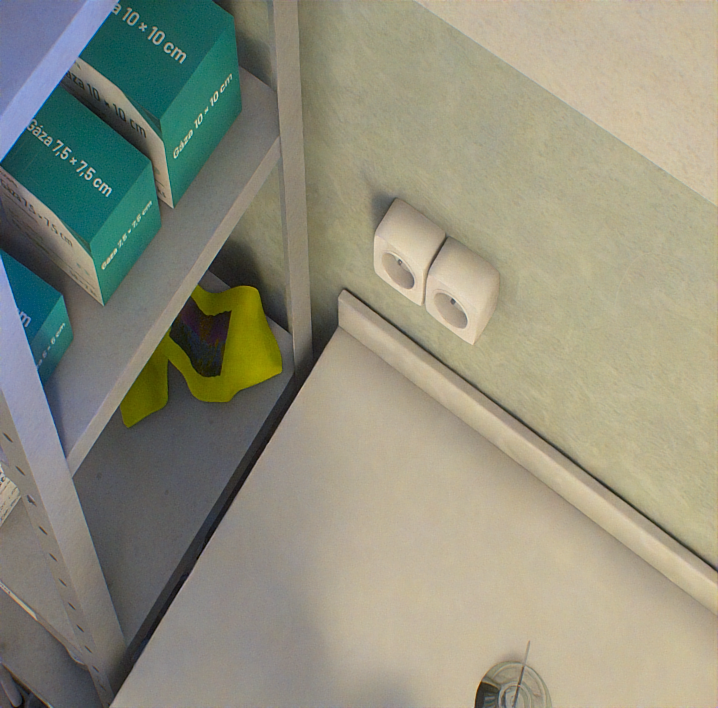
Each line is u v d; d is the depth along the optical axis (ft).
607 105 3.839
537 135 4.116
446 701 5.003
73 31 3.256
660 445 4.739
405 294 4.891
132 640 5.240
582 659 5.056
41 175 4.168
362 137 4.715
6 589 5.362
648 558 5.159
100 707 6.464
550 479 5.256
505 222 4.498
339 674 5.044
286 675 5.045
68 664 6.542
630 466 4.948
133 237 4.293
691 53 3.516
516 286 4.690
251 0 4.620
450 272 4.692
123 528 5.404
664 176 3.873
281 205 5.093
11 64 3.191
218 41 4.248
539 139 4.122
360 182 4.903
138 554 5.364
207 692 5.024
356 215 5.061
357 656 5.069
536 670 5.042
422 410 5.433
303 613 5.131
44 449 3.958
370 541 5.233
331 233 5.260
